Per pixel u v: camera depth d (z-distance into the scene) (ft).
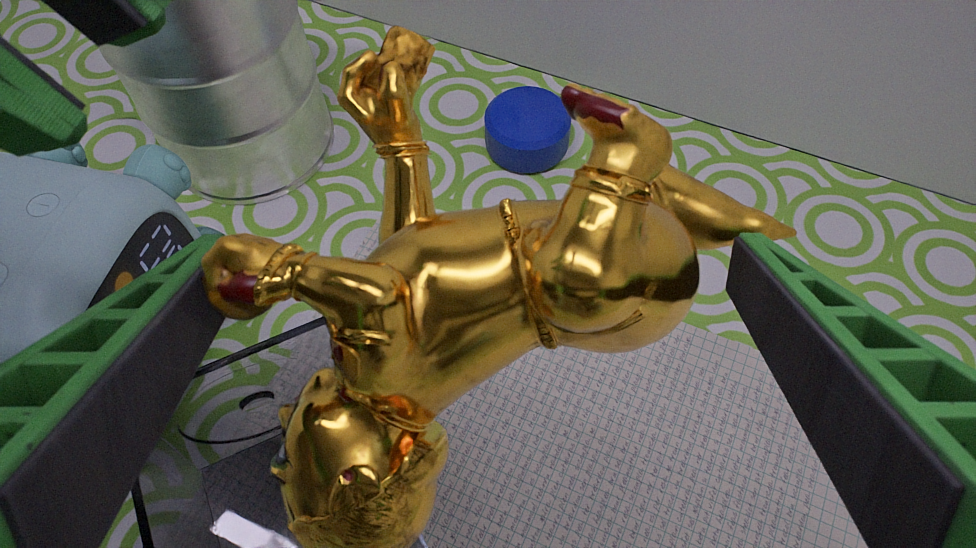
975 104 1.074
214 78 1.009
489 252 0.367
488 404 1.045
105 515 0.274
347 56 1.436
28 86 0.229
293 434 0.389
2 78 0.223
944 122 1.119
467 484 0.984
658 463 0.995
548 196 1.243
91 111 1.369
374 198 1.247
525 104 1.248
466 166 1.281
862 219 1.205
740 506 0.962
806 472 0.985
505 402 1.046
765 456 0.997
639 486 0.979
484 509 0.966
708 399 1.042
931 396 0.291
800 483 0.977
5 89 0.223
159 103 1.050
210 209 1.241
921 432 0.244
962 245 1.175
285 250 0.353
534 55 1.375
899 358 0.287
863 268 1.155
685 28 1.185
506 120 1.230
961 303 1.119
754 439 1.010
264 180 1.207
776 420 1.024
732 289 0.418
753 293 0.386
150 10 0.262
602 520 0.956
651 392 1.050
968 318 1.105
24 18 1.515
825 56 1.117
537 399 1.047
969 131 1.113
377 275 0.339
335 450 0.382
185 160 1.165
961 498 0.223
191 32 0.944
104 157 1.308
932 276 1.145
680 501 0.967
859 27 1.057
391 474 0.383
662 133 0.337
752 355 1.078
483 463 0.999
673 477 0.984
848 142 1.225
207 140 1.107
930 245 1.176
